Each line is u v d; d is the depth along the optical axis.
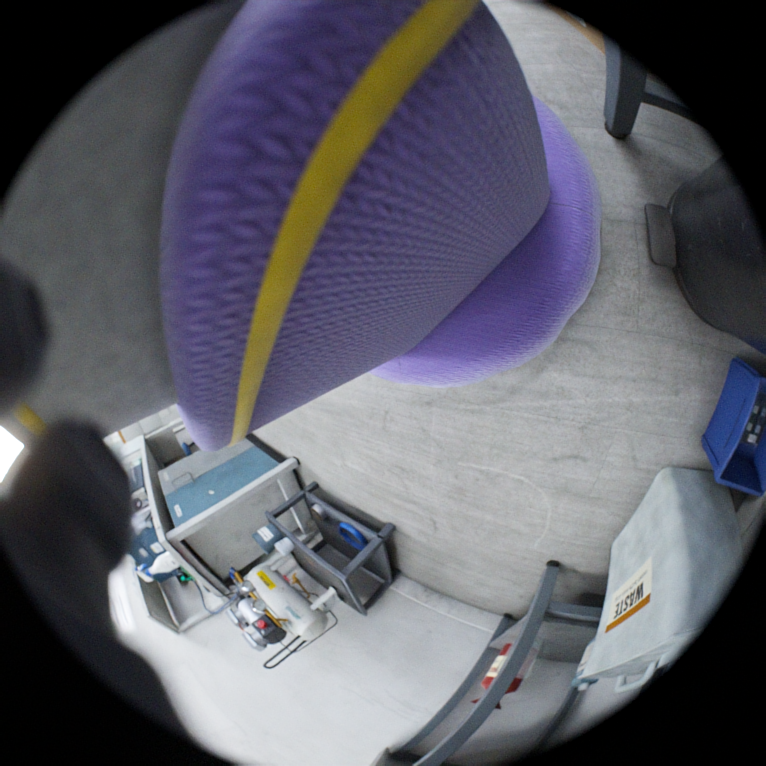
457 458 0.581
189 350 0.068
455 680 0.446
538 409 0.420
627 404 0.298
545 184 0.130
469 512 0.615
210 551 0.857
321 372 0.168
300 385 0.161
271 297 0.069
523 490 0.489
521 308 0.234
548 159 0.147
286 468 1.117
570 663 0.306
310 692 0.420
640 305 0.241
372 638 0.712
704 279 0.098
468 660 0.530
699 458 0.182
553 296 0.212
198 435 0.129
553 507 0.447
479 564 0.663
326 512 1.017
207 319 0.061
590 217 0.159
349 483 0.949
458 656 0.562
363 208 0.063
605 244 0.248
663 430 0.249
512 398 0.449
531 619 0.335
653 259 0.178
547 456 0.431
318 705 0.355
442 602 0.844
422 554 0.839
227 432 0.139
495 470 0.523
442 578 0.828
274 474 1.065
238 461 1.212
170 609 0.664
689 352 0.188
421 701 0.371
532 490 0.474
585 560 0.406
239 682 0.388
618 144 0.139
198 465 1.175
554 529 0.456
